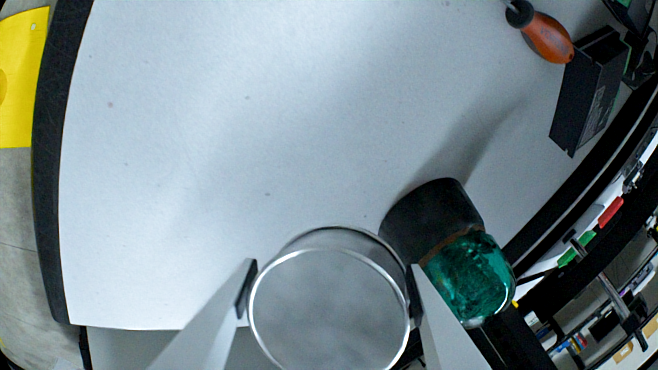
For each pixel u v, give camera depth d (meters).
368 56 0.154
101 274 0.169
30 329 1.154
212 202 0.173
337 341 0.129
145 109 0.122
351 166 0.203
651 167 1.724
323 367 0.131
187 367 0.085
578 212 0.522
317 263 0.127
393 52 0.158
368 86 0.166
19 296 0.987
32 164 0.107
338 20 0.134
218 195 0.172
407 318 0.124
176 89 0.123
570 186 0.419
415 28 0.153
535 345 0.508
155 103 0.122
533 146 0.298
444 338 0.104
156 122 0.128
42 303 1.106
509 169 0.305
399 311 0.124
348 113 0.173
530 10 0.146
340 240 0.136
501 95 0.219
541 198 0.419
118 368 0.565
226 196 0.175
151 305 0.211
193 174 0.156
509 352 0.462
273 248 0.226
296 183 0.192
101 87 0.105
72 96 0.100
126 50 0.102
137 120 0.123
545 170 0.356
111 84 0.107
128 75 0.109
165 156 0.141
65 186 0.122
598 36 0.212
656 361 0.428
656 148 1.719
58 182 0.119
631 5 0.161
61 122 0.104
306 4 0.123
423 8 0.146
